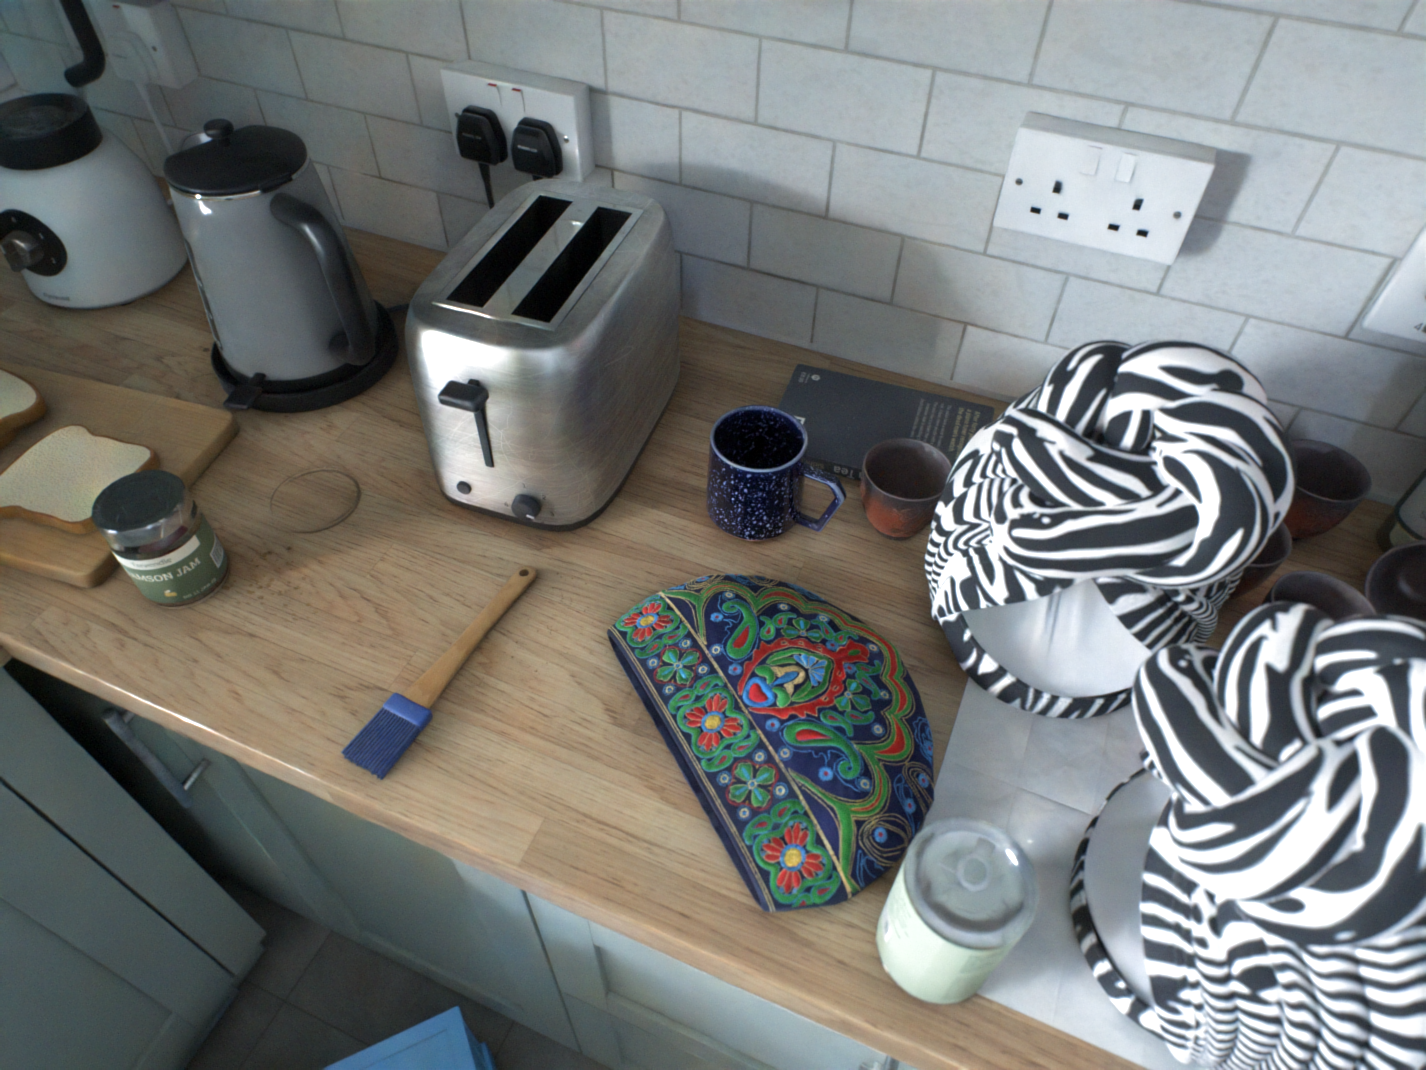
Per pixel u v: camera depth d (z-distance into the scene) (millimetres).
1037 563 567
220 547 777
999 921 507
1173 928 492
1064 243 814
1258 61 667
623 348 767
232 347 891
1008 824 653
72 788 931
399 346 995
